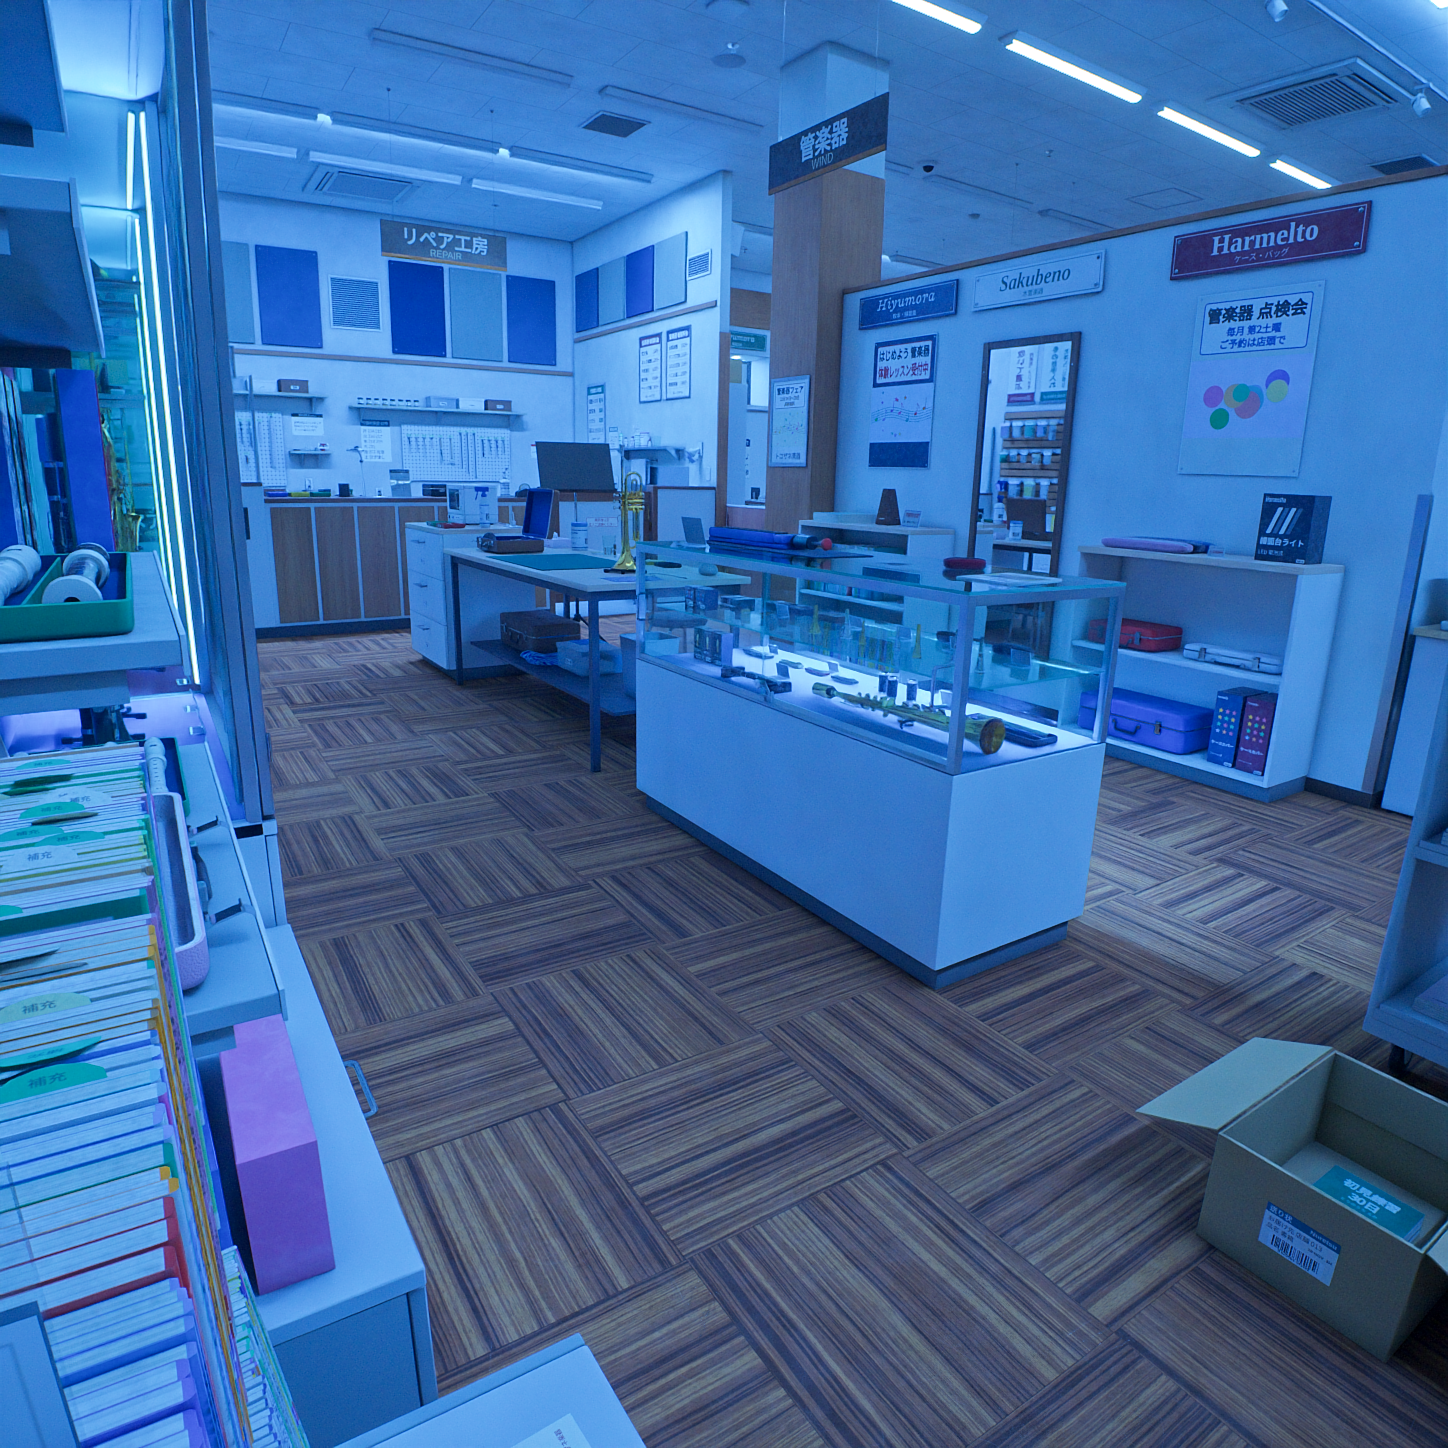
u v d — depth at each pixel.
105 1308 0.162
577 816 3.239
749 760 2.685
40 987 0.265
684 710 2.971
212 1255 0.324
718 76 5.731
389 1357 0.943
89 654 0.664
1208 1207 1.431
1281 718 3.440
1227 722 3.673
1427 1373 1.197
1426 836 1.764
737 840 2.795
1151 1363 1.227
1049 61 5.208
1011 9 4.745
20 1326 0.114
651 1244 1.424
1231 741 3.669
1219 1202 1.414
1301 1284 1.310
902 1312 1.311
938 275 4.994
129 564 0.952
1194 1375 1.207
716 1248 1.420
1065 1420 1.147
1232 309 3.689
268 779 1.613
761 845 2.686
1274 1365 1.219
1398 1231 1.394
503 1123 1.688
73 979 0.270
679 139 6.868
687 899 2.625
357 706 4.661
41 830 0.374
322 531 6.515
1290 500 3.431
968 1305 1.323
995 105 6.032
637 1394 1.177
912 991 2.173
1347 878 2.849
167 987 0.315
